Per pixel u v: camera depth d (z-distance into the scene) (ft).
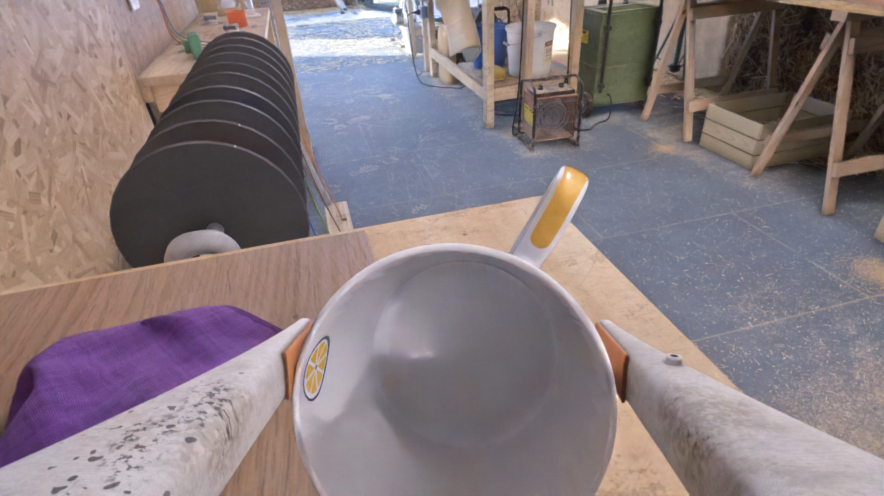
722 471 0.265
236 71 2.816
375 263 0.418
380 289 0.557
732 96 8.919
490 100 9.916
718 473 0.268
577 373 0.526
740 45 10.030
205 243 1.609
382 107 11.818
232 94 2.388
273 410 0.393
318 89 13.464
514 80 10.074
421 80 13.631
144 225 1.832
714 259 6.038
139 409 0.311
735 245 6.258
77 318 1.164
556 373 0.641
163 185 1.776
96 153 3.103
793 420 0.296
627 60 9.899
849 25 5.973
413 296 0.680
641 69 10.078
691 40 8.494
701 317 5.207
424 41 13.930
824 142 8.069
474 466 0.593
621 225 6.807
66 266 2.522
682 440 0.308
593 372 0.449
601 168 8.342
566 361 0.587
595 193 7.619
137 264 1.901
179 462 0.266
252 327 1.095
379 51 17.059
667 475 0.773
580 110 8.806
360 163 9.103
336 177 8.652
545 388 0.654
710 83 9.967
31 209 2.324
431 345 0.677
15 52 2.448
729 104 8.616
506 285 0.668
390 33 19.698
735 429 0.286
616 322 1.065
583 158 8.721
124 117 3.672
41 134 2.532
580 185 0.436
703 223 6.729
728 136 8.249
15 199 2.222
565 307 0.447
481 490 0.531
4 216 2.126
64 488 0.235
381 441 0.573
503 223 1.435
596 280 1.189
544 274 0.405
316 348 0.444
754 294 5.462
